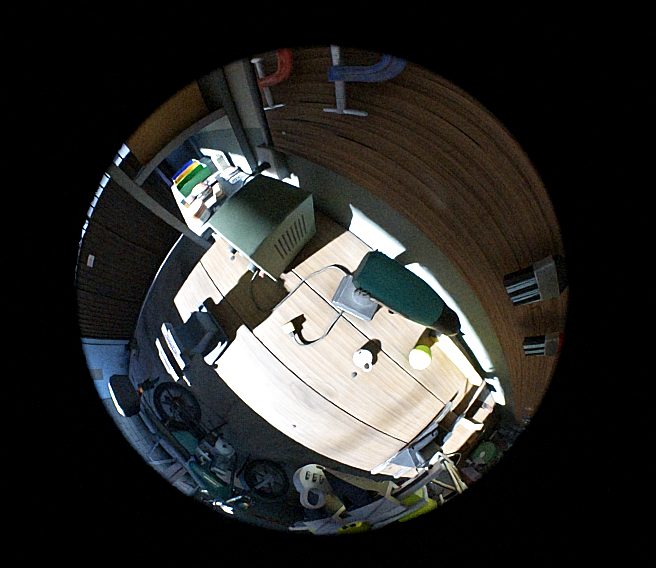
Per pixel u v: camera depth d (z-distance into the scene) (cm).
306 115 12.4
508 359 13.4
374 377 34.2
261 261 26.3
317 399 33.2
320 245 40.9
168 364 22.4
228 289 38.8
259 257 25.0
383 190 18.9
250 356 35.4
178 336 26.1
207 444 61.0
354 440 29.8
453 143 5.5
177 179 49.0
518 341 9.8
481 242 11.5
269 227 23.4
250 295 38.5
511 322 11.2
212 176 50.3
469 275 16.8
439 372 33.4
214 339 34.7
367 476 82.4
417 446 24.5
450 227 14.6
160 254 125.7
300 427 31.2
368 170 17.4
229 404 108.1
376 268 15.0
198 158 77.1
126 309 89.8
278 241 27.0
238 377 34.1
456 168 7.8
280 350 35.8
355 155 16.2
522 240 5.1
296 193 24.8
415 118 5.9
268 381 34.1
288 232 28.0
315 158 21.4
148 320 122.9
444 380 32.7
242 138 26.2
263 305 38.0
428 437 25.0
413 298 15.1
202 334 29.4
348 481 5.6
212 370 115.1
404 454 24.8
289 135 18.3
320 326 37.0
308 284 39.2
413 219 19.2
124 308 84.5
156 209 20.5
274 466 84.0
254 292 38.6
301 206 25.4
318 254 40.4
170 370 22.1
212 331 32.2
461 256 16.1
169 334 24.0
